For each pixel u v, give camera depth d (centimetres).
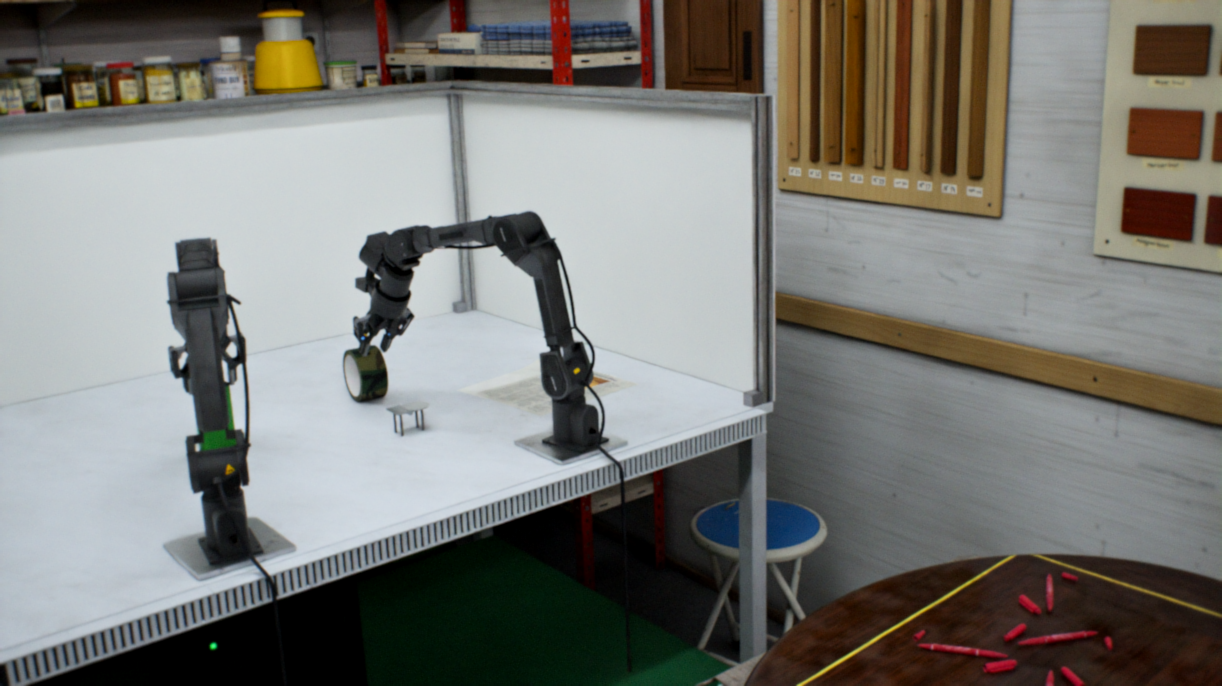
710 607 349.0
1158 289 233.9
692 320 262.0
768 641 329.3
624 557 219.8
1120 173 234.3
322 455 225.8
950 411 279.2
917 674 163.2
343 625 257.5
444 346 296.5
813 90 289.2
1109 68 231.9
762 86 304.8
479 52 350.3
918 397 285.8
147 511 202.7
